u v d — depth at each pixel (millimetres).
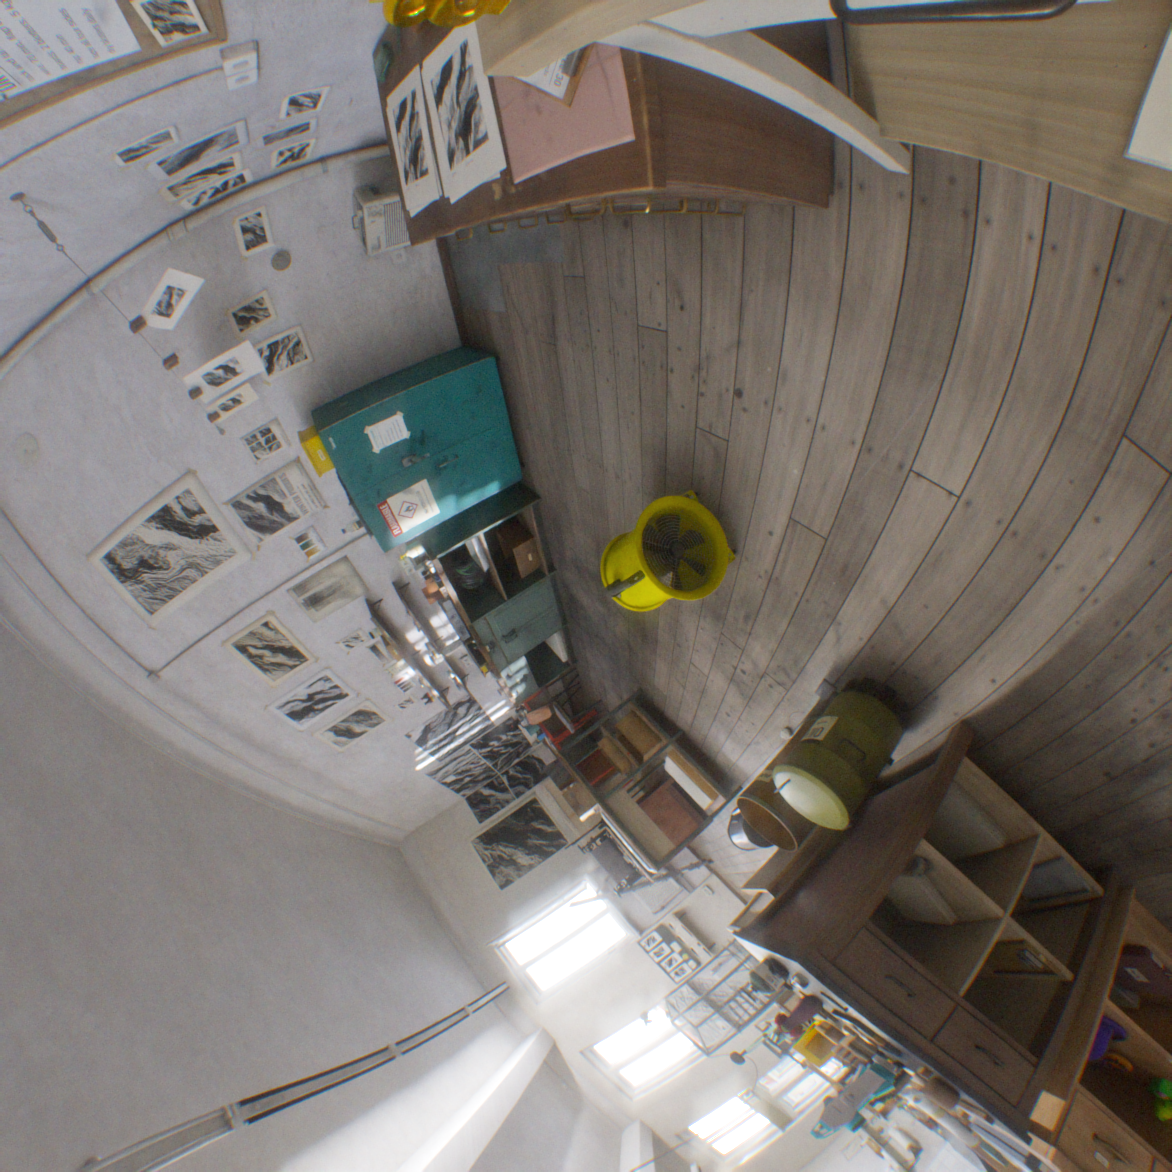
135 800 1464
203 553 1996
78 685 1381
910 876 742
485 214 610
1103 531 391
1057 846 501
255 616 2472
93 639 1533
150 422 1402
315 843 3468
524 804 6077
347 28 284
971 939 502
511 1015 3612
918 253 495
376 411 1908
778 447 1101
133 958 590
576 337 1577
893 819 934
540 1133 1464
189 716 2363
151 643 1924
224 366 1366
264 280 1462
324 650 3044
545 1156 1127
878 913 1004
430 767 5050
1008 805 683
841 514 1031
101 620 1557
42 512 995
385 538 2363
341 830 4191
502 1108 1475
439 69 381
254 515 2143
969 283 444
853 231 576
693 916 4579
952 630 855
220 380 1421
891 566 960
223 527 2024
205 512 1896
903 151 337
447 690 4378
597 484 2124
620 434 1721
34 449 823
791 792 1109
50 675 1123
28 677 900
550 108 345
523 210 532
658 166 335
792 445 1056
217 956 1181
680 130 317
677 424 1404
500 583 3116
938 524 783
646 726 3127
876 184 460
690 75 260
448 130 503
